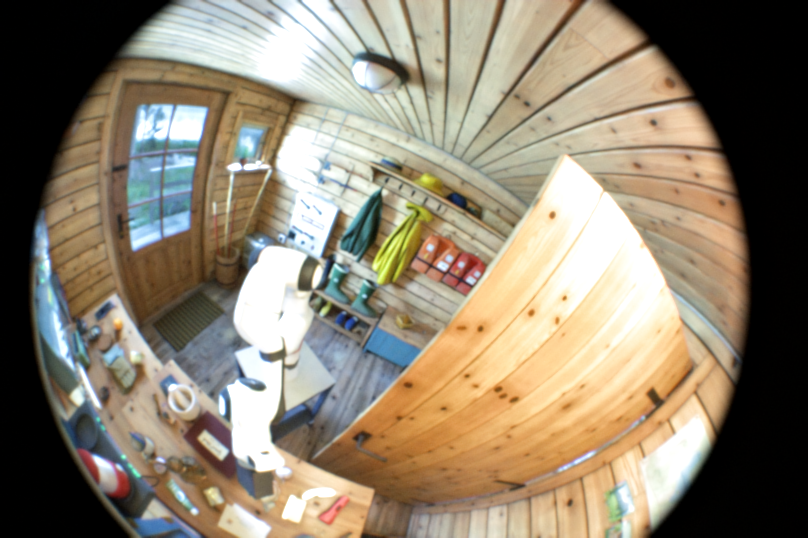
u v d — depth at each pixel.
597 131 0.232
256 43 0.358
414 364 0.440
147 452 0.246
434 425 0.520
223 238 1.899
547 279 0.294
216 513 0.266
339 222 2.143
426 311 2.380
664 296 0.200
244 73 0.777
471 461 0.578
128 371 0.413
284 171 1.999
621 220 0.207
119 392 0.327
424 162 1.713
